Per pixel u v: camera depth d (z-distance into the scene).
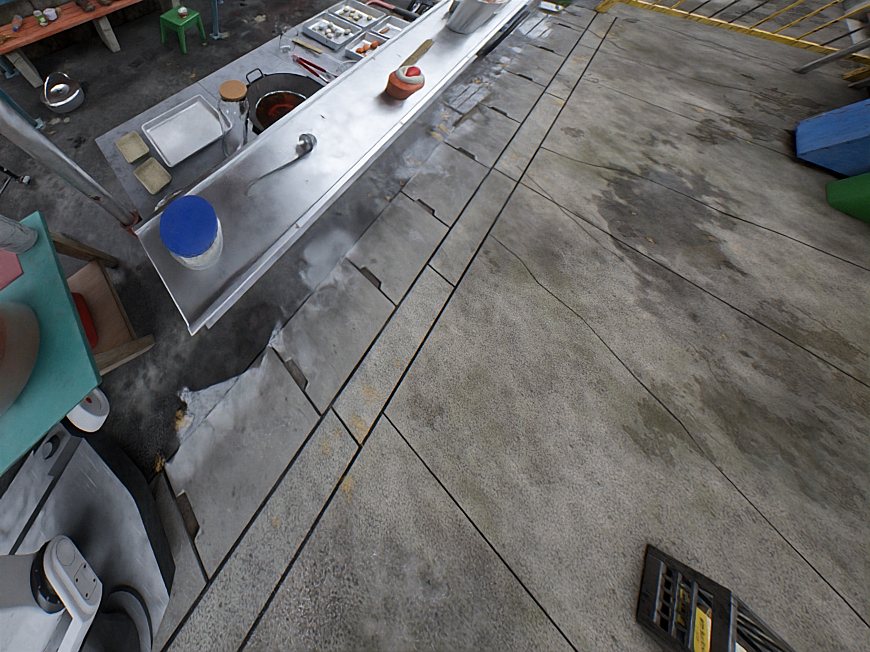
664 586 0.784
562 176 1.613
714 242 1.354
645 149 1.703
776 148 1.667
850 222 1.385
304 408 1.052
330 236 1.454
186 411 1.061
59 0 2.408
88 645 0.615
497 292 1.262
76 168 0.470
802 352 1.090
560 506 0.885
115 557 0.768
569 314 1.199
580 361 1.102
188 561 0.851
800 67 2.049
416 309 1.235
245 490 0.934
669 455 0.941
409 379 1.090
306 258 1.390
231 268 0.395
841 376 1.043
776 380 1.044
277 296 1.290
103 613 0.679
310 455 0.977
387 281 1.310
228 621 0.786
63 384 0.596
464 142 1.795
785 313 1.169
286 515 0.898
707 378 1.055
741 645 0.715
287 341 1.183
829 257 1.292
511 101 2.005
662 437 0.967
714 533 0.842
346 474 0.947
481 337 1.163
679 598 0.736
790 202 1.461
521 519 0.873
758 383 1.041
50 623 0.631
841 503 0.866
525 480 0.921
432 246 1.400
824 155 1.519
